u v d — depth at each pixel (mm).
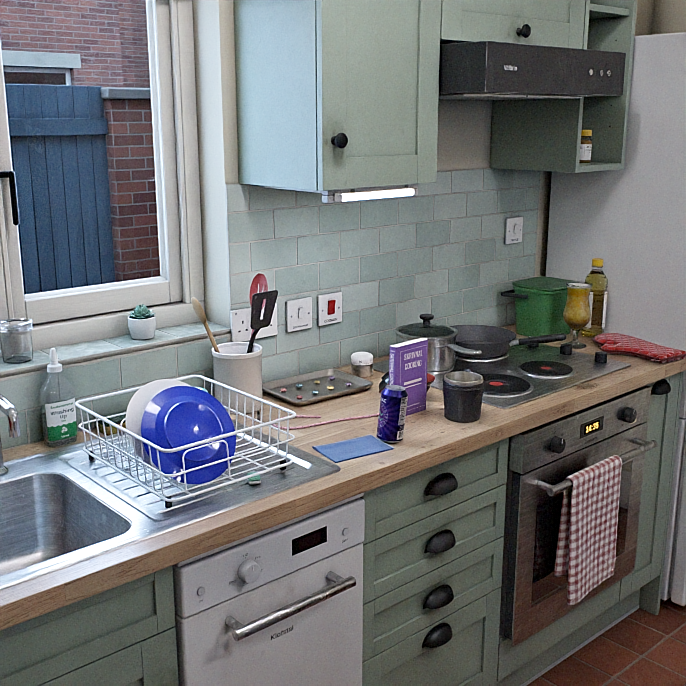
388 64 2020
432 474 1994
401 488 1931
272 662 1736
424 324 2473
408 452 1886
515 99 2601
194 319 2302
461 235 2774
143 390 1735
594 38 2733
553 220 3014
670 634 2813
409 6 2030
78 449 1899
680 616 2911
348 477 1756
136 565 1443
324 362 2482
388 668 2007
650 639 2783
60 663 1428
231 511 1605
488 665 2286
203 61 2136
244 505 1630
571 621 2537
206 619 1602
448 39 2125
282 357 2374
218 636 1629
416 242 2641
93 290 2124
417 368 2109
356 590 1864
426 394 2279
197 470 1669
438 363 2430
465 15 2148
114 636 1489
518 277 3015
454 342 2458
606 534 2356
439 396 2263
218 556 1590
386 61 2015
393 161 2078
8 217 1948
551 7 2376
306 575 1754
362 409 2163
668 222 2702
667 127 2654
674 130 2639
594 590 2507
